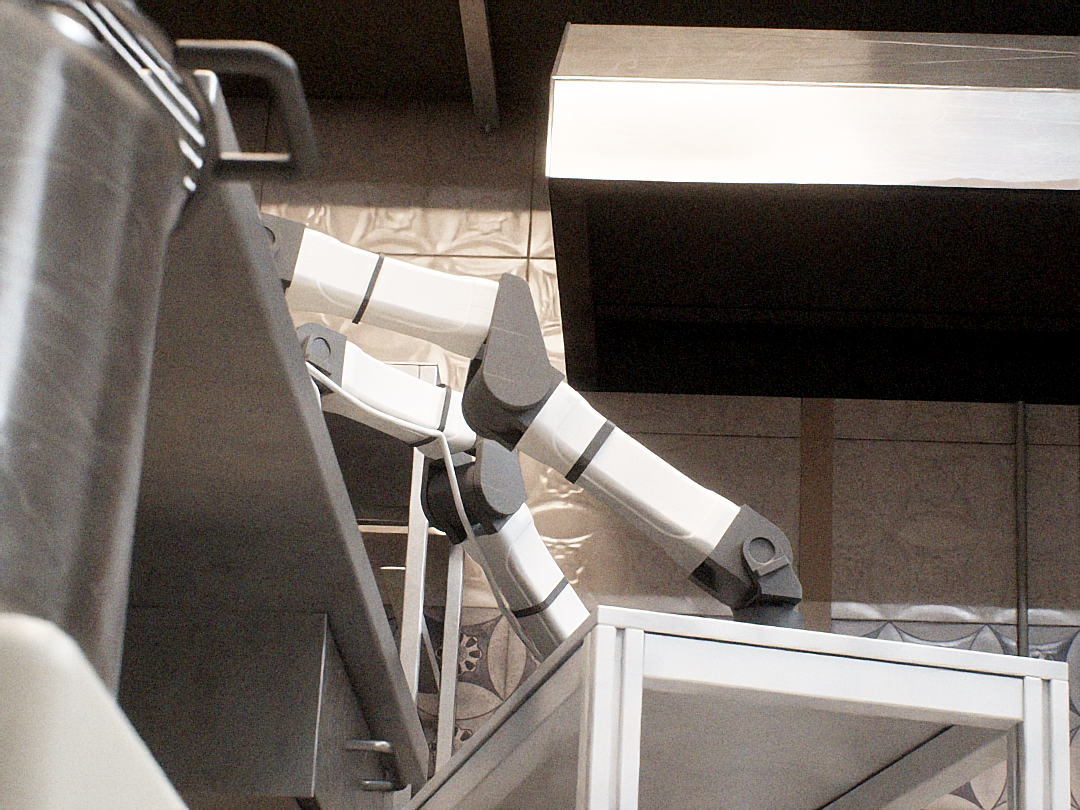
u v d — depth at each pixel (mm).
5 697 869
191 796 2234
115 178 1116
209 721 2241
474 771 2662
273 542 2113
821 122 3871
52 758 869
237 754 2230
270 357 1775
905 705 2329
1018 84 3905
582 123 3884
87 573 1074
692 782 2750
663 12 4390
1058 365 4557
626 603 4444
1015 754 2363
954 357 4558
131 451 1132
